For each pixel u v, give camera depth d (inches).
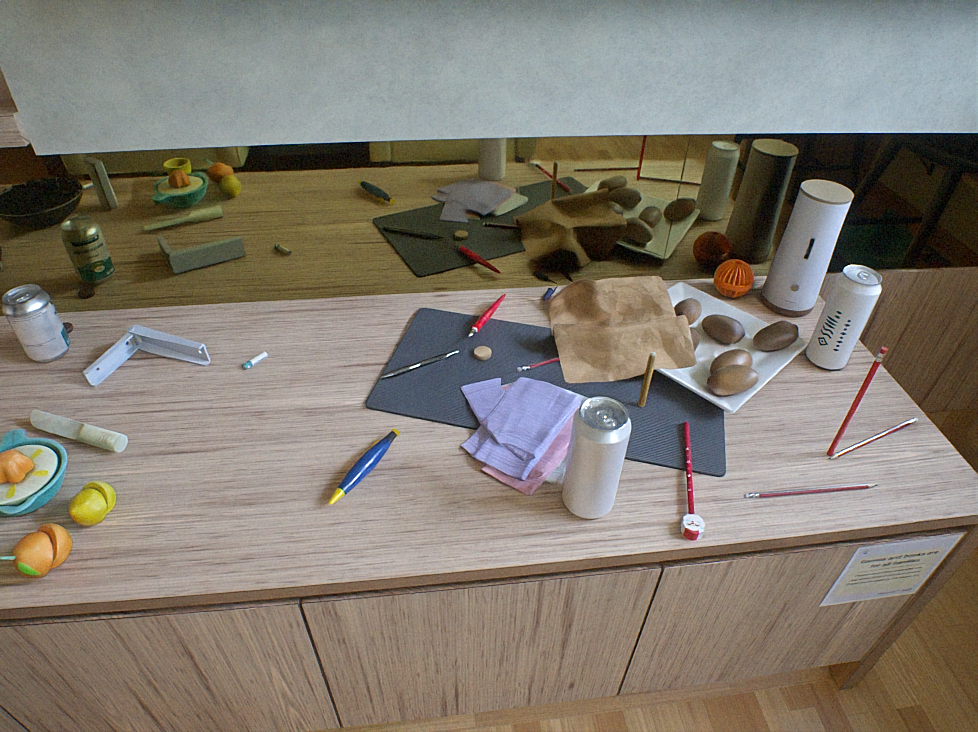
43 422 34.69
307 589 28.47
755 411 37.45
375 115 35.87
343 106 35.33
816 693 45.16
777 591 34.51
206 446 34.45
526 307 45.14
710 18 34.65
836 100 38.51
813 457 34.72
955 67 37.97
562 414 34.96
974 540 33.59
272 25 32.29
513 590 30.93
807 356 41.05
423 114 36.17
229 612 29.26
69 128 34.12
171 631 29.74
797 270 42.78
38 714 33.68
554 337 42.25
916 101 39.12
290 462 33.73
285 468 33.41
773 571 33.03
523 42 34.35
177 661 31.58
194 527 30.43
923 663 46.84
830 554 32.70
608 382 38.91
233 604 29.52
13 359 39.66
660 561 32.03
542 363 39.81
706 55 35.92
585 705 44.27
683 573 31.94
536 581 30.72
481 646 34.20
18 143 33.68
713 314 41.81
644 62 35.78
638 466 34.03
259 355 39.82
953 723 43.44
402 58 34.12
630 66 35.83
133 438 34.75
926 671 46.36
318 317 43.73
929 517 31.67
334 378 38.94
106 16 31.00
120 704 33.88
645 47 35.26
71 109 33.52
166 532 30.16
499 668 36.17
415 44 33.75
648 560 30.40
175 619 29.13
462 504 31.89
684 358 38.68
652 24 34.52
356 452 34.38
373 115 35.85
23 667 30.41
